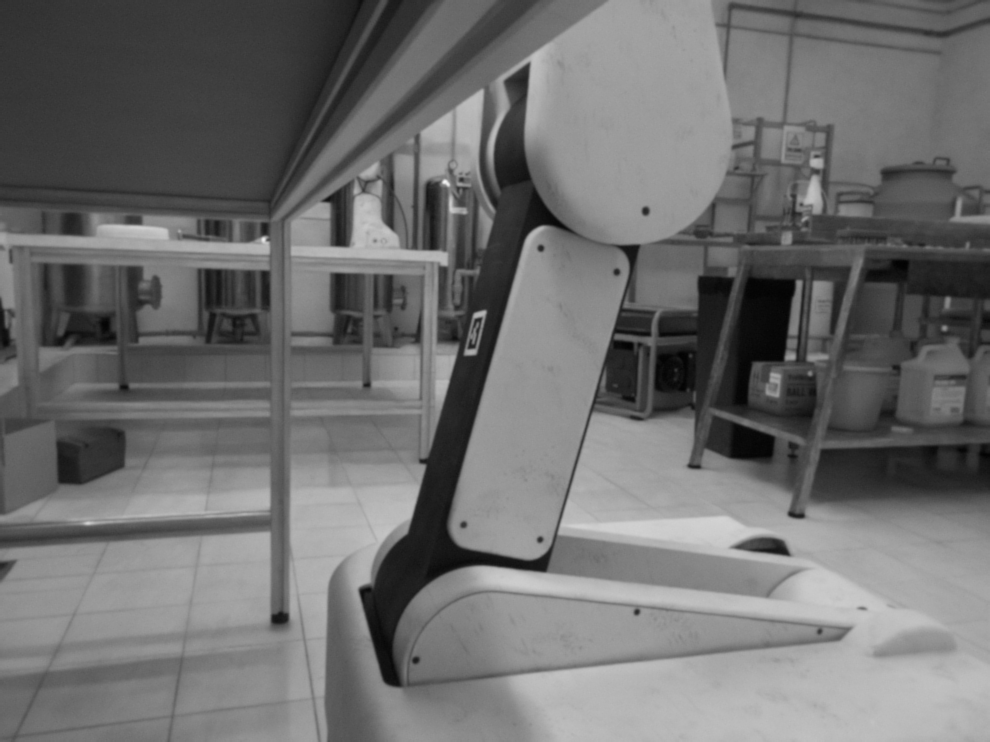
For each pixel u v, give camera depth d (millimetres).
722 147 615
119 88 476
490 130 782
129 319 4570
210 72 423
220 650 1446
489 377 649
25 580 1721
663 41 590
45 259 2394
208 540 1990
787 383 2701
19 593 1656
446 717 576
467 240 5194
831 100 6425
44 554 1867
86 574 1763
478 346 679
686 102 602
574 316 659
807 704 613
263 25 332
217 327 4698
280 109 522
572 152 584
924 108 6689
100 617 1560
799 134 5924
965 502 2580
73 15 330
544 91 576
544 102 577
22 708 1249
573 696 611
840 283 6212
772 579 886
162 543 1960
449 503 661
